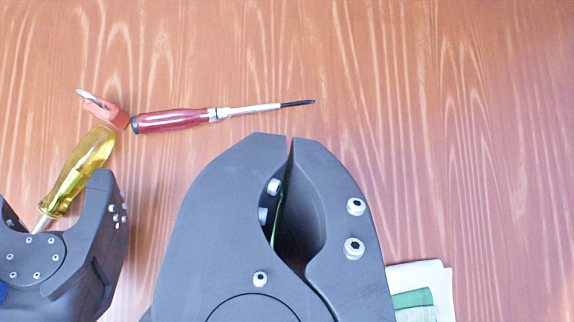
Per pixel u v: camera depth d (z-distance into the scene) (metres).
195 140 0.446
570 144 0.478
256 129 0.454
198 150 0.444
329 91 0.470
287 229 0.159
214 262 0.096
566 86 0.495
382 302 0.095
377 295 0.096
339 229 0.112
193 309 0.086
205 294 0.089
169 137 0.445
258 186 0.123
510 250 0.444
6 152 0.429
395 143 0.462
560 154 0.474
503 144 0.471
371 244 0.109
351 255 0.103
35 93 0.445
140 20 0.473
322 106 0.466
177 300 0.087
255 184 0.123
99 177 0.319
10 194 0.420
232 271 0.095
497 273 0.438
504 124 0.477
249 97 0.462
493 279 0.436
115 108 0.403
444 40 0.496
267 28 0.482
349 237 0.110
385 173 0.454
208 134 0.449
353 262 0.103
